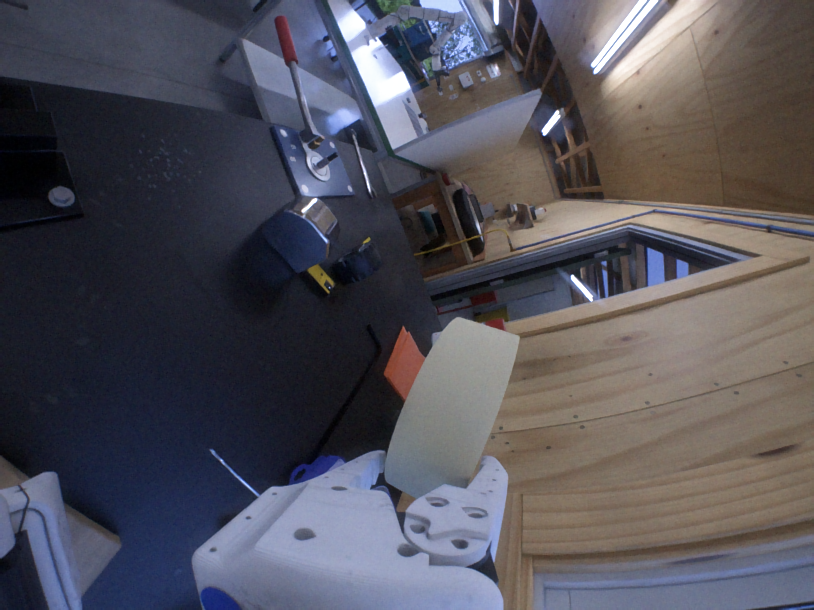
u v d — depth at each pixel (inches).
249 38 51.95
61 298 4.01
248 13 51.70
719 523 5.97
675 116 40.04
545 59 105.21
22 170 3.02
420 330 26.20
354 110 88.53
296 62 12.97
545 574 9.21
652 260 81.02
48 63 14.66
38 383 3.23
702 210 40.39
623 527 8.26
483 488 3.11
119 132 5.53
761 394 9.35
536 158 177.13
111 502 3.83
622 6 36.37
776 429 7.43
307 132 14.41
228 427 7.77
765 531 4.84
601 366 19.81
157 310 6.52
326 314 14.47
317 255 11.87
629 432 13.17
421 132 73.95
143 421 5.32
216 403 7.65
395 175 139.84
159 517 4.69
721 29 20.02
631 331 21.67
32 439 2.83
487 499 2.19
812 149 15.55
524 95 32.67
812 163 16.16
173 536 4.77
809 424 6.38
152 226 6.67
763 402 8.94
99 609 2.53
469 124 39.07
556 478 13.05
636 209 65.02
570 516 10.08
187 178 8.03
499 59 152.19
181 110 7.73
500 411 20.72
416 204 117.57
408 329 23.75
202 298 8.13
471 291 72.86
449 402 3.97
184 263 7.67
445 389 4.09
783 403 8.06
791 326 10.99
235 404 8.31
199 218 8.43
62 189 3.89
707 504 6.87
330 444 11.98
